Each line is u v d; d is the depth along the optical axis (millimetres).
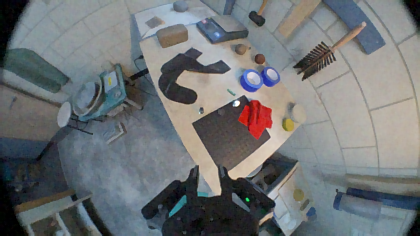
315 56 305
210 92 456
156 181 1007
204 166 379
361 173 257
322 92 381
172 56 467
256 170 930
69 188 609
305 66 386
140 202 897
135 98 1173
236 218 66
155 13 540
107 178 865
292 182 654
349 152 323
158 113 1193
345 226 321
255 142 438
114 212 764
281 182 650
